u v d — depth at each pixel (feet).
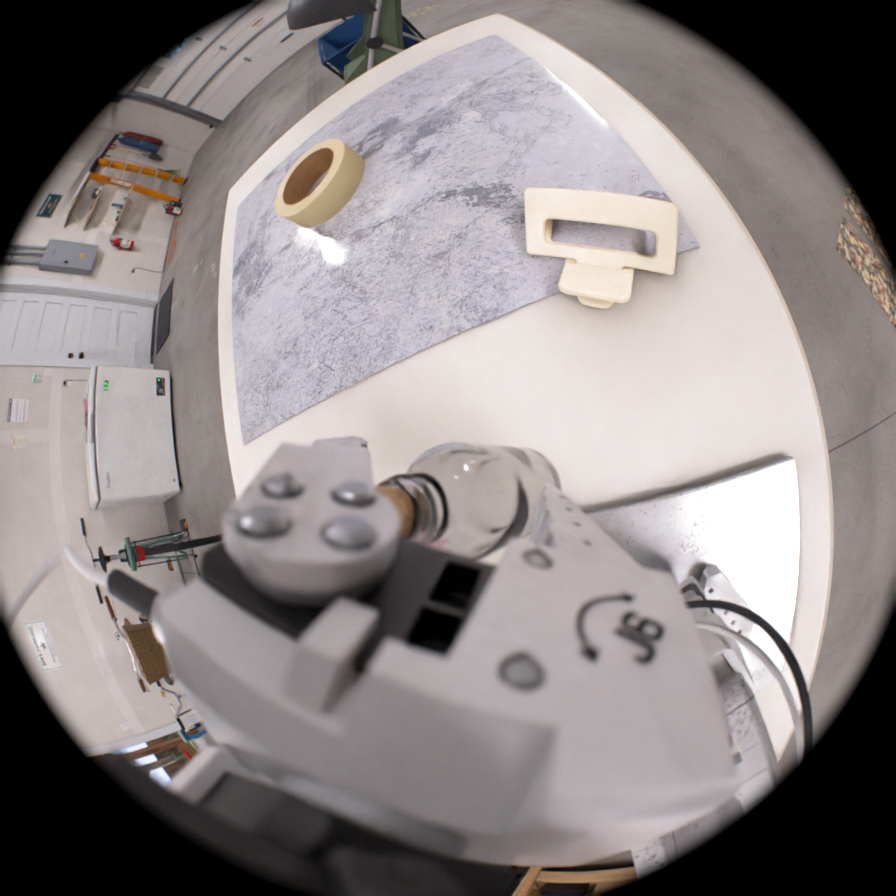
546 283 0.719
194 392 7.152
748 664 0.460
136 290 8.616
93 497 5.175
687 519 0.568
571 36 2.687
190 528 7.561
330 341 1.012
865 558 1.527
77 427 6.250
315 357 1.043
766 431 0.511
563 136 0.661
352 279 0.974
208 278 7.094
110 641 5.275
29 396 4.497
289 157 1.201
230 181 7.230
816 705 1.423
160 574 7.806
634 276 0.633
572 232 0.682
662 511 0.593
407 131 0.886
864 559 1.536
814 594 0.412
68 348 6.164
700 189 0.523
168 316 8.543
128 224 7.887
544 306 0.730
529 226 0.658
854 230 1.230
